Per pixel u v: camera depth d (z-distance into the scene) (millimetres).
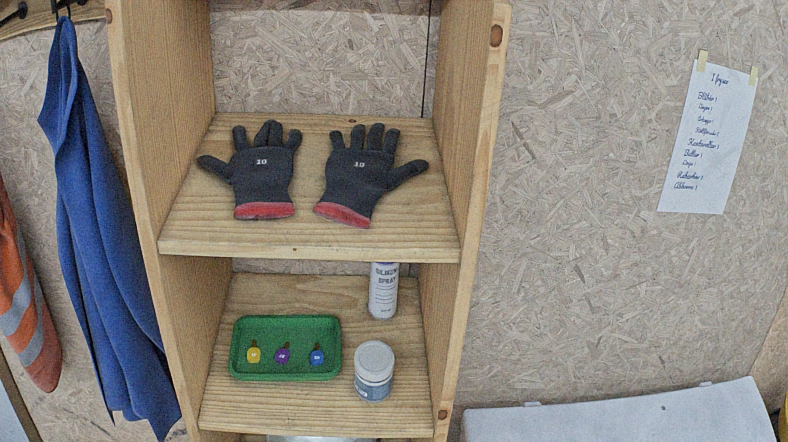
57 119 778
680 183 1019
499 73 538
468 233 631
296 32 842
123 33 490
